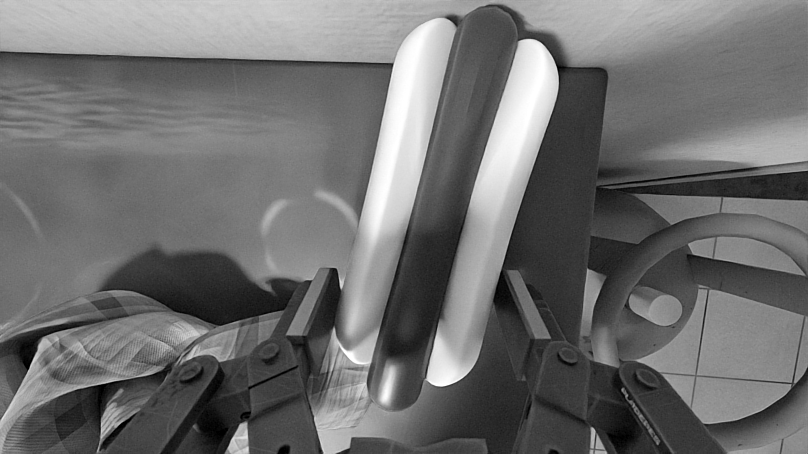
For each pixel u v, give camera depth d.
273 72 0.145
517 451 0.072
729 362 0.958
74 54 0.152
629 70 0.142
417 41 0.093
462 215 0.111
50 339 0.117
